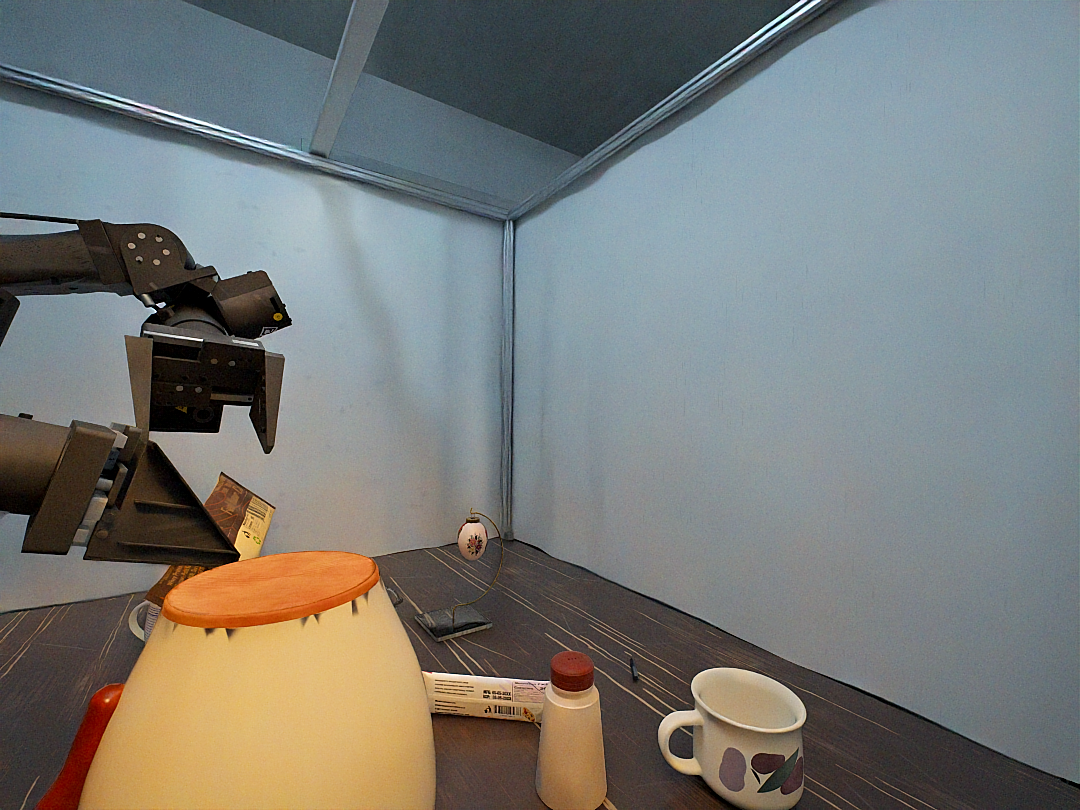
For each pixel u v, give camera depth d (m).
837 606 0.568
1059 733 0.416
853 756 0.438
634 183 0.867
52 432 0.279
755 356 0.661
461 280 1.175
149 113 0.810
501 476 1.218
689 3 1.342
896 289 0.527
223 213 0.894
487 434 1.204
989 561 0.455
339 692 0.188
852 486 0.559
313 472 0.980
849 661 0.558
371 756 0.188
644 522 0.835
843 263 0.570
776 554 0.628
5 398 0.733
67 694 0.520
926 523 0.499
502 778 0.406
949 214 0.488
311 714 0.179
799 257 0.611
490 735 0.461
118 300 0.807
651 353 0.828
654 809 0.376
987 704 0.453
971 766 0.427
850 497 0.560
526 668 0.585
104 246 0.458
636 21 1.405
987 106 0.464
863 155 0.556
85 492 0.264
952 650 0.478
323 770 0.175
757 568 0.651
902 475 0.519
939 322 0.493
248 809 0.161
